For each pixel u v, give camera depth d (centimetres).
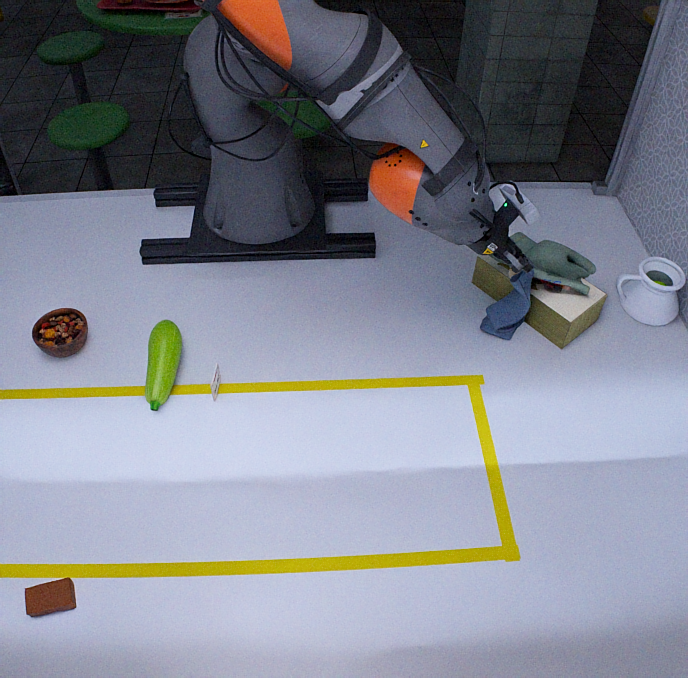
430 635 90.3
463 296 134.9
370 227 148.8
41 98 331.0
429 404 116.8
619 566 97.1
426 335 127.6
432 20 401.4
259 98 85.6
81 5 229.5
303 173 154.3
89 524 100.1
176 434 111.6
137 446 109.8
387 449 110.6
